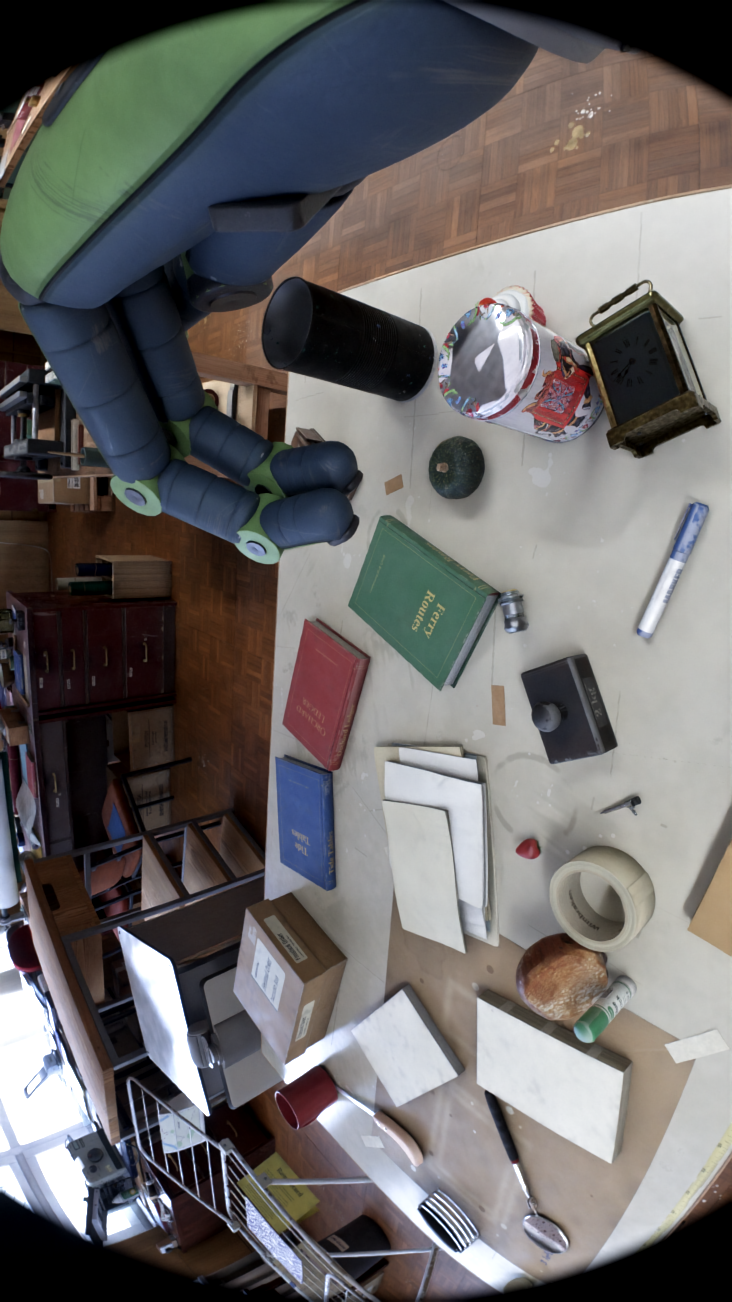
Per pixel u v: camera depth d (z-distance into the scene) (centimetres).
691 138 105.7
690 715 53.2
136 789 334.4
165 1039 147.2
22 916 316.5
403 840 81.4
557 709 56.7
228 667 279.1
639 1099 59.0
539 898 67.8
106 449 14.2
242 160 6.1
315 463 14.9
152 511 16.1
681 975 55.2
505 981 72.6
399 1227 223.1
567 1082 63.6
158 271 12.5
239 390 206.2
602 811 60.9
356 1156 103.9
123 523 369.0
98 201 7.2
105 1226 278.1
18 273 9.1
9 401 199.9
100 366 12.2
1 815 293.8
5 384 439.7
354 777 92.1
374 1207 235.8
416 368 70.0
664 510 53.2
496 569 68.1
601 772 60.6
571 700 58.2
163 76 5.2
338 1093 105.8
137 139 6.2
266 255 11.1
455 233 156.0
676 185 110.8
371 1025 92.4
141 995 158.0
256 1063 133.3
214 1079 135.1
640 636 56.2
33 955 394.9
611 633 58.4
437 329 71.0
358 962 96.2
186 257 12.4
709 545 50.5
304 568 96.8
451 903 75.5
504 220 143.8
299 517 14.8
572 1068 63.0
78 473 201.3
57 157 6.8
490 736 71.1
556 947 59.2
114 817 295.4
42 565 528.7
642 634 54.5
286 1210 140.0
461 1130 81.0
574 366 51.0
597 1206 63.3
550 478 61.8
